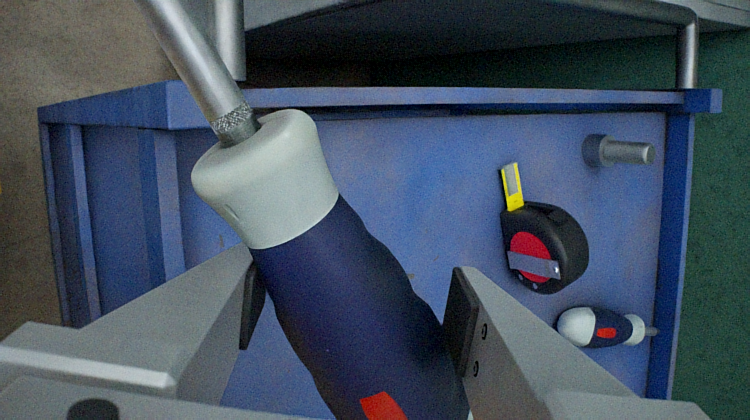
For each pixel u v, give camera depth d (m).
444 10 0.621
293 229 0.145
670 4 0.543
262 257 0.151
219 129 0.142
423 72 1.285
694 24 0.568
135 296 0.711
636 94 0.560
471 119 0.486
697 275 0.834
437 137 0.469
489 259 0.520
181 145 0.362
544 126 0.534
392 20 0.694
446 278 0.495
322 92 0.378
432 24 0.734
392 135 0.446
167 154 0.331
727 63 0.760
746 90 0.744
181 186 0.366
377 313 0.155
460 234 0.497
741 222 0.772
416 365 0.163
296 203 0.143
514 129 0.514
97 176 0.668
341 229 0.151
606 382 0.113
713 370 0.827
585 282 0.601
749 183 0.757
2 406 0.069
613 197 0.607
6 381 0.083
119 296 0.701
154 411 0.074
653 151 0.524
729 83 0.762
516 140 0.517
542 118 0.531
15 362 0.082
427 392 0.166
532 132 0.527
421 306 0.174
